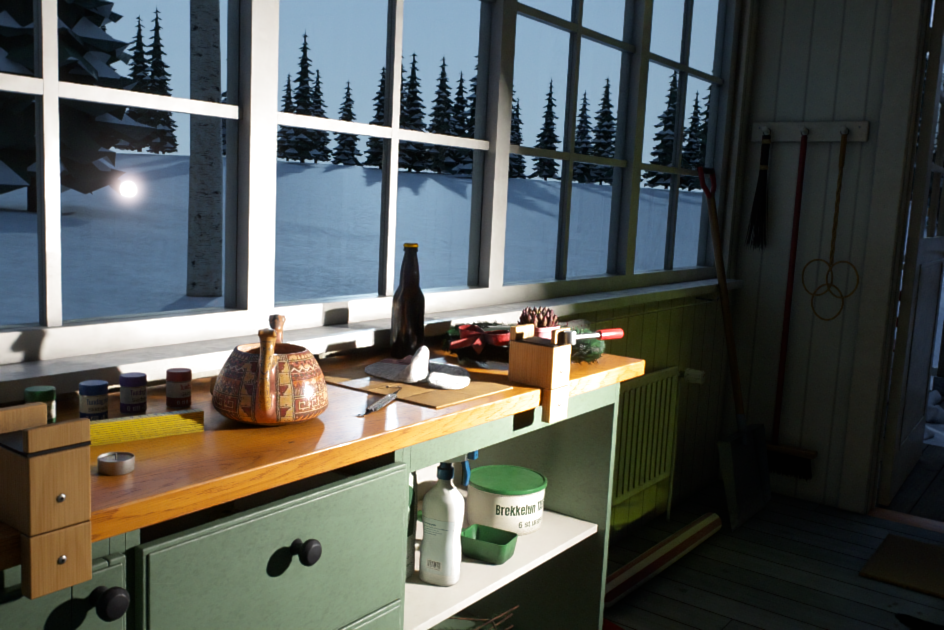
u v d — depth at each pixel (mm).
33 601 829
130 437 1084
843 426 3323
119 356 1347
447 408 1331
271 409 1147
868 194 3206
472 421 1347
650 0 2724
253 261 1589
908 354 3347
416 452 1309
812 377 3378
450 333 1749
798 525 3147
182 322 1483
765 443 3316
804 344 3387
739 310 3531
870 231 3192
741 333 3534
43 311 1320
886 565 2802
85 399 1143
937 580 2705
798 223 3313
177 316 1479
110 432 1067
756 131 3417
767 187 3425
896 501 3467
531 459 1970
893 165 3129
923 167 3200
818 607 2498
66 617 858
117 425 1072
